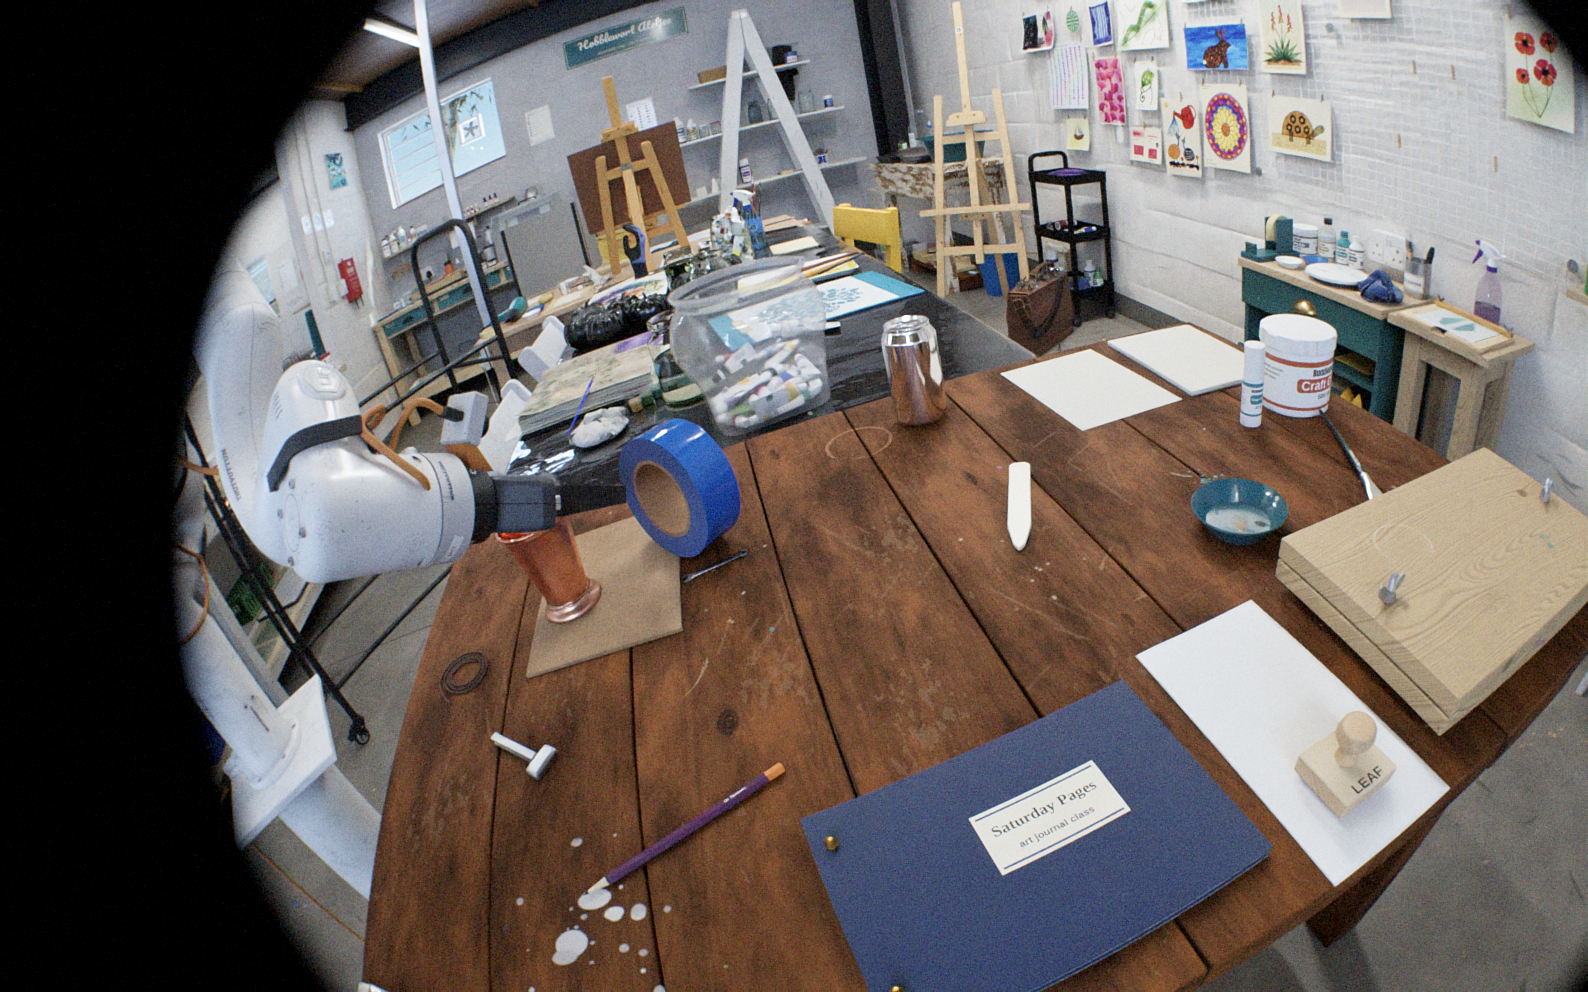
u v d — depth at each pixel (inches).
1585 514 51.28
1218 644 19.47
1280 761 15.73
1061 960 12.26
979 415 33.71
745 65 172.80
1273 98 73.09
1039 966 12.22
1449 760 14.32
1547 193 43.16
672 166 100.64
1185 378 33.91
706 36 162.96
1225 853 13.62
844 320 53.98
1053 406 33.48
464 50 129.15
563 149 164.68
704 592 25.00
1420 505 20.08
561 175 168.71
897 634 21.91
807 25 172.00
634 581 25.92
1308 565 18.92
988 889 13.95
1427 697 14.88
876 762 17.87
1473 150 49.09
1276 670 18.23
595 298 83.98
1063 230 132.36
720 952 13.43
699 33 161.61
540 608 25.24
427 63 71.26
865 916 13.68
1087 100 111.85
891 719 19.06
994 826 15.30
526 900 14.41
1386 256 67.21
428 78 72.98
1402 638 15.70
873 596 23.60
